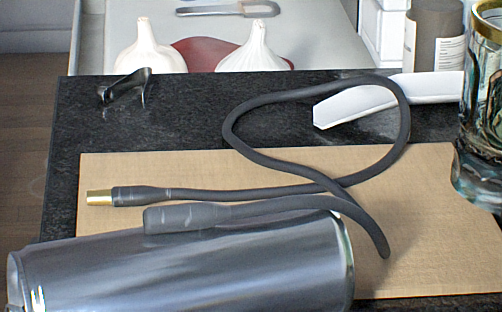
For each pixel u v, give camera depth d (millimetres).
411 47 865
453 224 696
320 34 1148
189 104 857
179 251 555
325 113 834
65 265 539
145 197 700
